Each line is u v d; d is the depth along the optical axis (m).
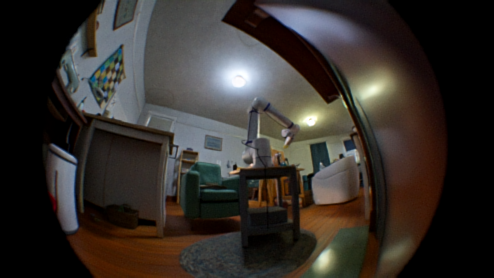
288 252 0.449
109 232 0.227
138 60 1.346
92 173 0.426
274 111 1.315
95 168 0.469
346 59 0.058
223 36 1.558
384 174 0.193
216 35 1.520
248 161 1.145
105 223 0.278
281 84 2.754
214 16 1.137
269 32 0.414
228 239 0.712
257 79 2.627
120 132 0.596
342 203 1.237
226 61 2.117
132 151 0.807
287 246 0.527
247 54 1.977
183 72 2.218
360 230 0.363
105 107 0.894
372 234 0.244
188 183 0.938
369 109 0.074
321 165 5.351
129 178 0.714
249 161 1.136
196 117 3.850
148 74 1.970
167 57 1.732
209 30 1.396
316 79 0.684
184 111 3.605
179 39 1.428
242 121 4.405
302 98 3.202
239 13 0.314
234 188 1.275
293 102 3.401
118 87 1.094
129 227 0.437
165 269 0.217
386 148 0.053
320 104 3.384
